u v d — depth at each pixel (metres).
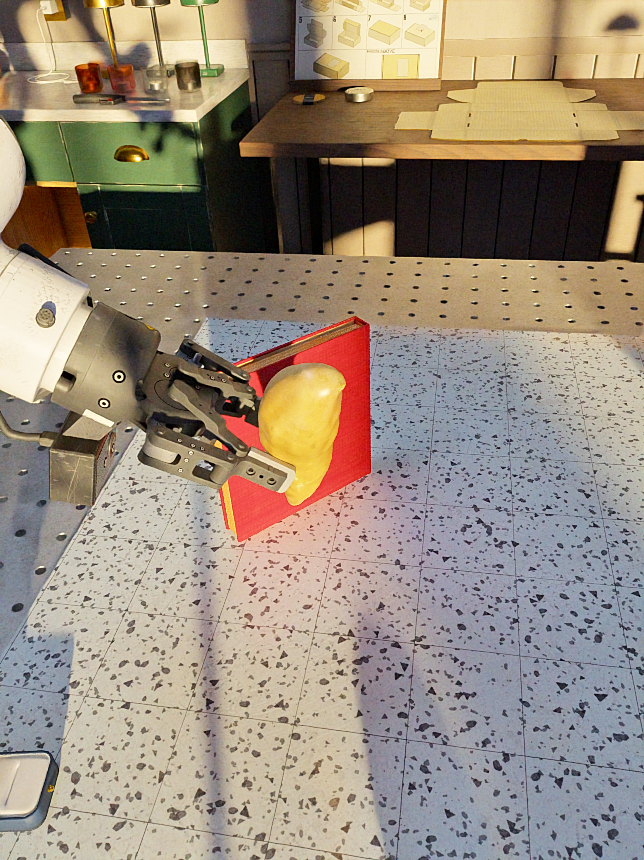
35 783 0.584
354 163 2.388
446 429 0.958
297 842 0.557
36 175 2.088
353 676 0.669
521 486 0.863
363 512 0.841
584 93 1.958
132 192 2.061
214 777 0.601
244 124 2.291
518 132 1.706
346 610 0.730
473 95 2.002
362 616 0.723
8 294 0.439
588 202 2.317
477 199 2.380
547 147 1.634
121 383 0.465
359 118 1.884
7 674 0.690
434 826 0.562
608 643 0.685
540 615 0.714
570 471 0.880
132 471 0.920
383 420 0.980
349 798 0.582
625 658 0.671
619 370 1.048
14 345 0.441
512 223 2.405
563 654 0.677
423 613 0.722
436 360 1.093
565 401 0.994
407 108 1.939
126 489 0.893
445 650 0.687
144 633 0.720
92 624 0.732
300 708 0.646
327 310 1.242
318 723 0.634
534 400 1.000
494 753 0.605
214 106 2.005
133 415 0.475
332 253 2.598
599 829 0.554
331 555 0.790
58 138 2.007
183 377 0.511
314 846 0.554
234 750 0.618
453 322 1.188
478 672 0.667
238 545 0.809
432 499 0.852
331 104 2.012
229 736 0.629
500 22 2.067
